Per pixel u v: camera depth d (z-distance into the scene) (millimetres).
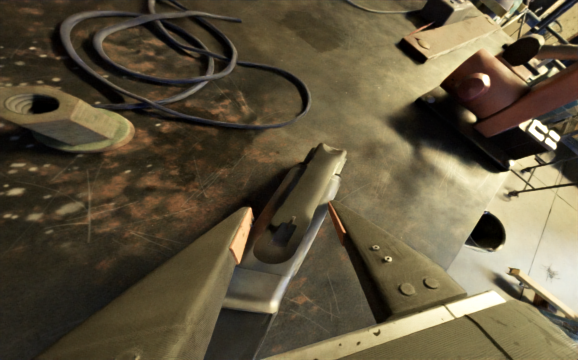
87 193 117
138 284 55
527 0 1390
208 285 56
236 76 181
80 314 100
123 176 126
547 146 228
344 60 241
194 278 58
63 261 104
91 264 107
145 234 119
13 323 92
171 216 127
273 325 124
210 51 182
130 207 122
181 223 127
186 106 156
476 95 178
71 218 111
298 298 134
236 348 87
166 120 147
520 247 1463
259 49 202
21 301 95
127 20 158
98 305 103
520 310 51
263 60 199
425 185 211
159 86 154
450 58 336
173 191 132
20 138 116
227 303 91
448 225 201
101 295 104
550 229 1666
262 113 176
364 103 225
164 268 61
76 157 122
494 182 252
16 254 100
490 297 60
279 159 166
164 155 138
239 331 90
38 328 94
